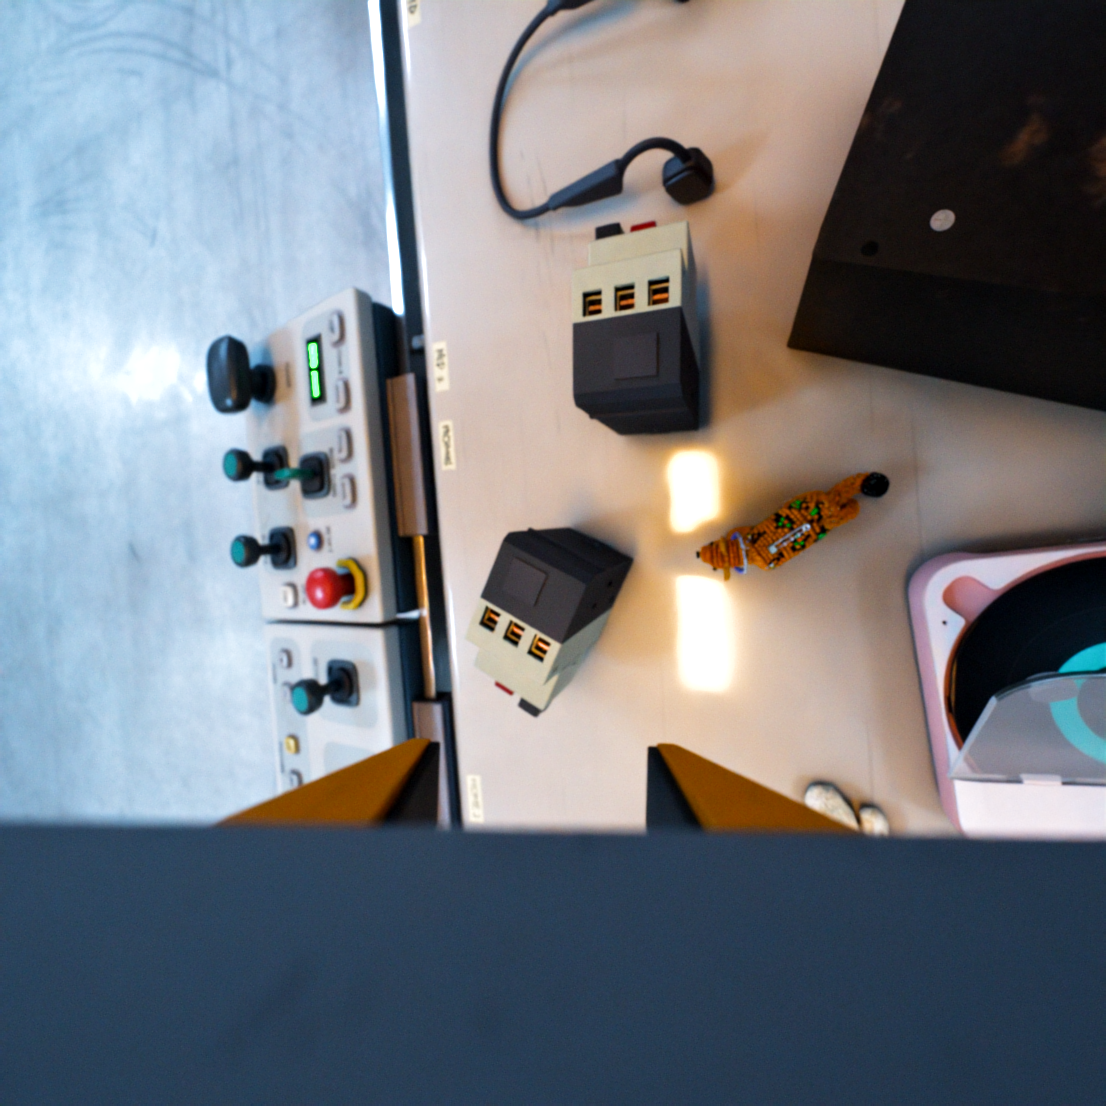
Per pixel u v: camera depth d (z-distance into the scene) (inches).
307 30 53.88
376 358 13.71
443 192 12.45
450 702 14.22
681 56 10.18
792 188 9.53
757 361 9.91
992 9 4.96
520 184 11.66
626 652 11.21
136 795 72.59
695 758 3.33
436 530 14.11
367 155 51.63
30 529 80.35
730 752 10.45
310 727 15.08
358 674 13.84
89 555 74.32
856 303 7.10
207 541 64.01
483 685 12.68
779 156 9.59
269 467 14.84
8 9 75.79
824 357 9.46
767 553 8.47
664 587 10.82
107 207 68.73
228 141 59.23
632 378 7.37
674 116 10.29
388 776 2.88
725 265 10.05
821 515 8.25
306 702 12.84
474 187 12.12
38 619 80.70
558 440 11.59
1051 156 4.85
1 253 79.81
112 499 71.45
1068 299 5.49
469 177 12.16
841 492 8.62
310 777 15.20
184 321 63.73
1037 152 4.88
